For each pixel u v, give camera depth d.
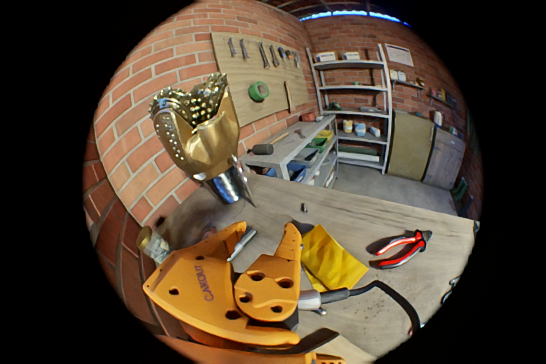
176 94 0.130
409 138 0.948
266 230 0.260
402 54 0.411
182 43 0.170
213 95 0.192
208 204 0.378
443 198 0.709
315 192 0.318
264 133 0.811
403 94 0.862
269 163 0.563
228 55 0.391
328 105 1.676
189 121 0.190
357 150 1.716
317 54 0.975
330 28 0.707
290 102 0.872
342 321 0.086
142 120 0.222
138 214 0.259
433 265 0.067
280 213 0.290
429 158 0.851
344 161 1.760
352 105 1.475
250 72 0.546
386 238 0.169
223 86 0.200
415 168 1.066
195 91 0.187
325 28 0.739
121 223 0.134
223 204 0.353
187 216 0.350
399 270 0.111
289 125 1.024
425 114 0.762
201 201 0.402
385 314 0.062
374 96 1.185
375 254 0.152
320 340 0.066
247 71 0.528
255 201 0.312
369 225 0.205
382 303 0.082
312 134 0.750
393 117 1.014
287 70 0.795
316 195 0.309
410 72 0.541
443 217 0.114
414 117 0.756
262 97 0.595
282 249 0.068
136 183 0.253
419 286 0.060
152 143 0.292
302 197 0.315
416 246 0.115
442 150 0.611
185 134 0.182
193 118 0.191
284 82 0.785
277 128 0.908
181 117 0.163
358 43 0.721
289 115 0.996
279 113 0.887
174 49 0.163
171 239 0.273
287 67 0.723
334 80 1.360
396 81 0.760
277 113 0.869
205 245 0.063
